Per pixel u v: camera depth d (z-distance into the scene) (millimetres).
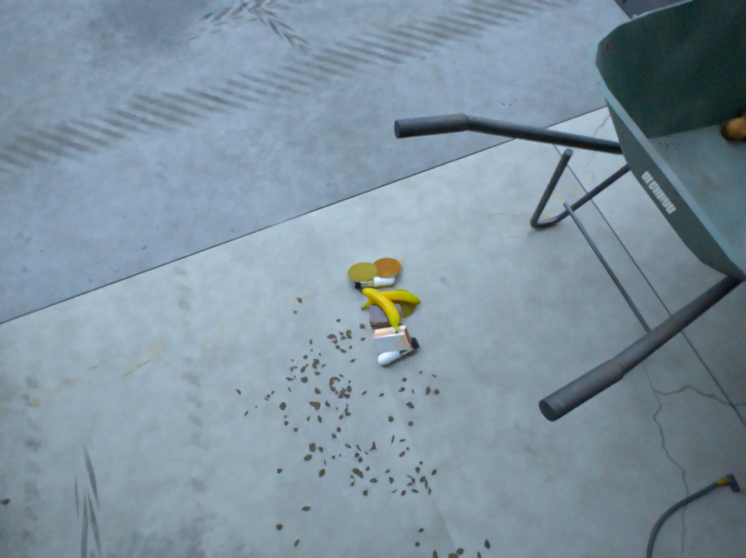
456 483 1268
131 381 1396
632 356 781
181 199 1636
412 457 1296
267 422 1341
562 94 1773
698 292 1458
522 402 1345
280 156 1695
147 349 1433
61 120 1786
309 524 1239
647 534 1210
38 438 1340
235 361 1412
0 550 1232
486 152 1679
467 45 1881
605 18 1920
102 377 1403
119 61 1896
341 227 1577
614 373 748
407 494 1261
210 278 1518
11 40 1960
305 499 1262
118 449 1323
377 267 1497
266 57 1883
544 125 1719
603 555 1194
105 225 1604
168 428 1342
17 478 1300
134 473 1298
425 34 1910
